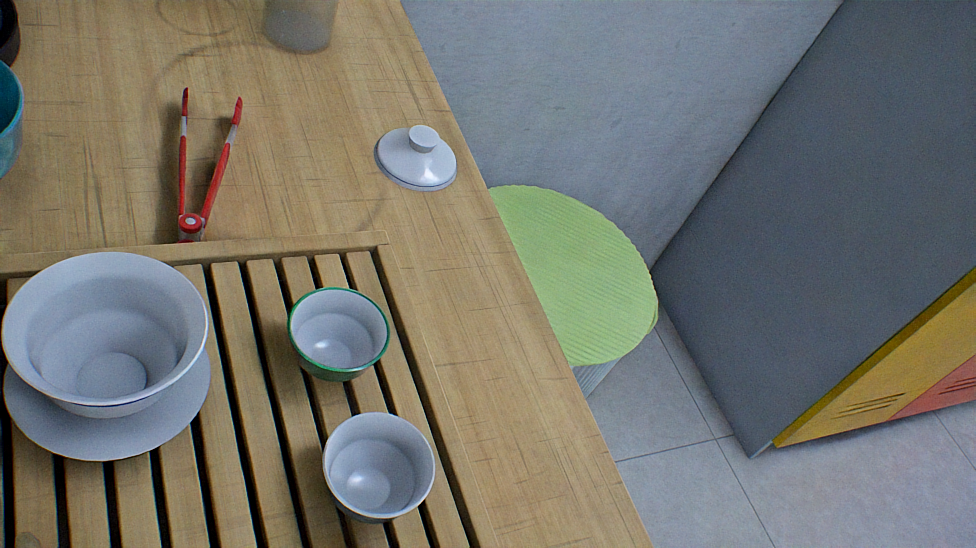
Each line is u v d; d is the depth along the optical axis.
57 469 0.474
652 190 1.562
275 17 0.817
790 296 1.458
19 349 0.399
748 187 1.526
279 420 0.536
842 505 1.584
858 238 1.323
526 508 0.560
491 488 0.562
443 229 0.704
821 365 1.410
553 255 1.244
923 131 1.209
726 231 1.587
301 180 0.688
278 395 0.494
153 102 0.692
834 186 1.356
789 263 1.454
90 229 0.593
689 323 1.705
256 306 0.530
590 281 1.232
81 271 0.437
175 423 0.448
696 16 1.227
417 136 0.728
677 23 1.225
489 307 0.664
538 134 1.315
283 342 0.518
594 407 1.546
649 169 1.503
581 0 1.123
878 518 1.591
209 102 0.713
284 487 0.459
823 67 1.357
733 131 1.500
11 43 0.656
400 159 0.723
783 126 1.441
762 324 1.523
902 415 1.666
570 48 1.188
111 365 0.461
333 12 0.852
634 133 1.401
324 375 0.483
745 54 1.338
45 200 0.597
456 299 0.659
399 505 0.458
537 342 0.657
